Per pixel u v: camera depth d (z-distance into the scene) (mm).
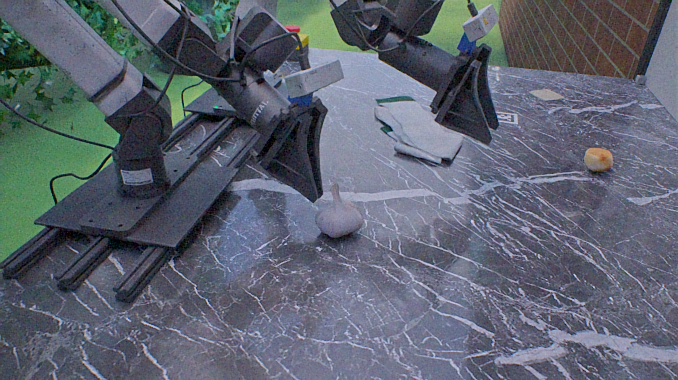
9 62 2256
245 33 602
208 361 482
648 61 1212
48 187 2238
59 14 527
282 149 630
